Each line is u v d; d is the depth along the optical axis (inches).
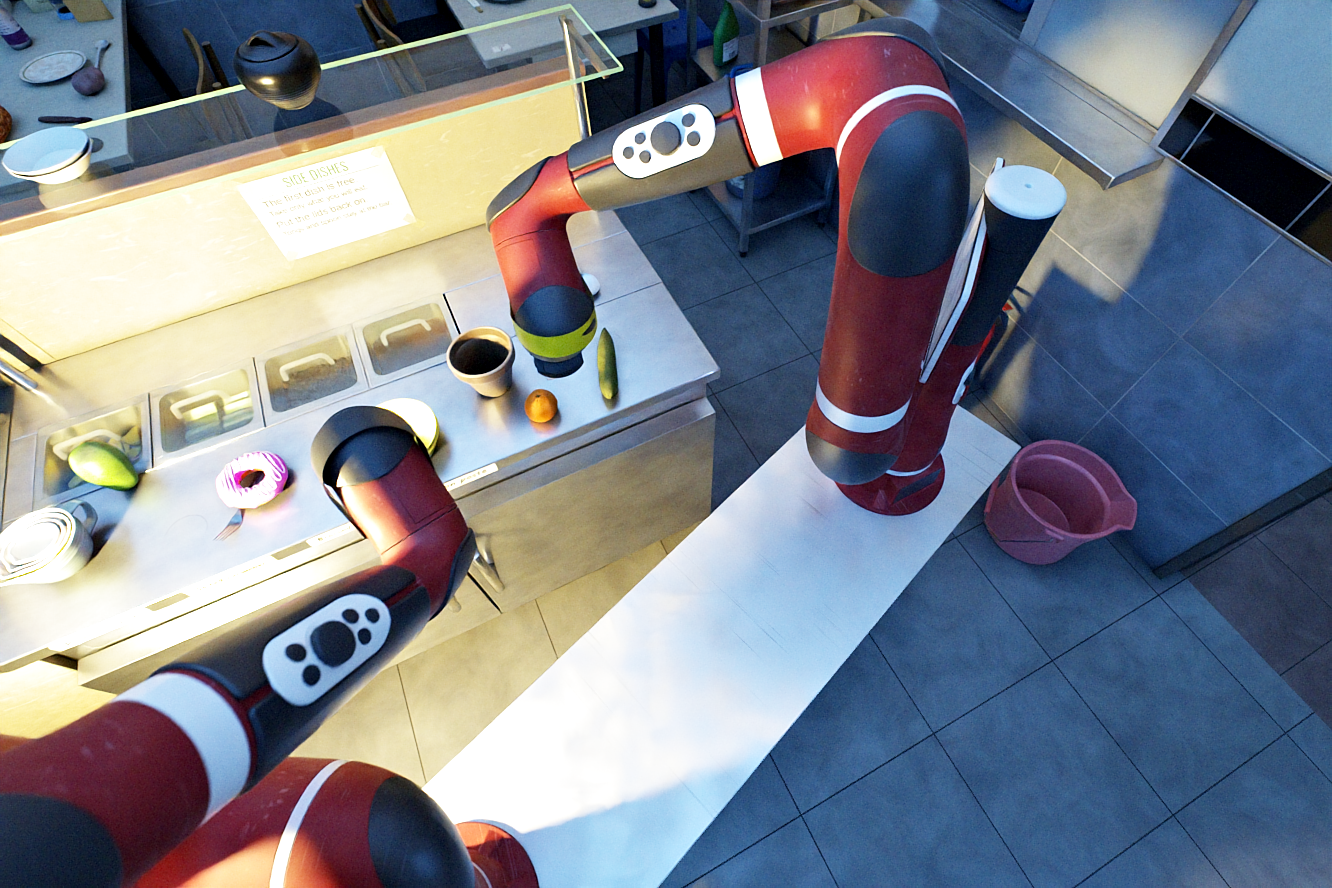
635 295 51.66
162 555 40.15
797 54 24.02
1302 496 56.17
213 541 40.62
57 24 88.25
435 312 52.08
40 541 38.84
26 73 80.40
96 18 88.39
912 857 59.68
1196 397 61.51
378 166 48.76
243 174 36.00
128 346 49.47
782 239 105.23
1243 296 54.41
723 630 40.69
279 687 15.88
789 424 85.73
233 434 44.80
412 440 25.10
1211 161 52.68
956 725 65.67
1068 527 76.97
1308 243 48.92
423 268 53.66
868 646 70.03
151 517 41.58
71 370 48.26
